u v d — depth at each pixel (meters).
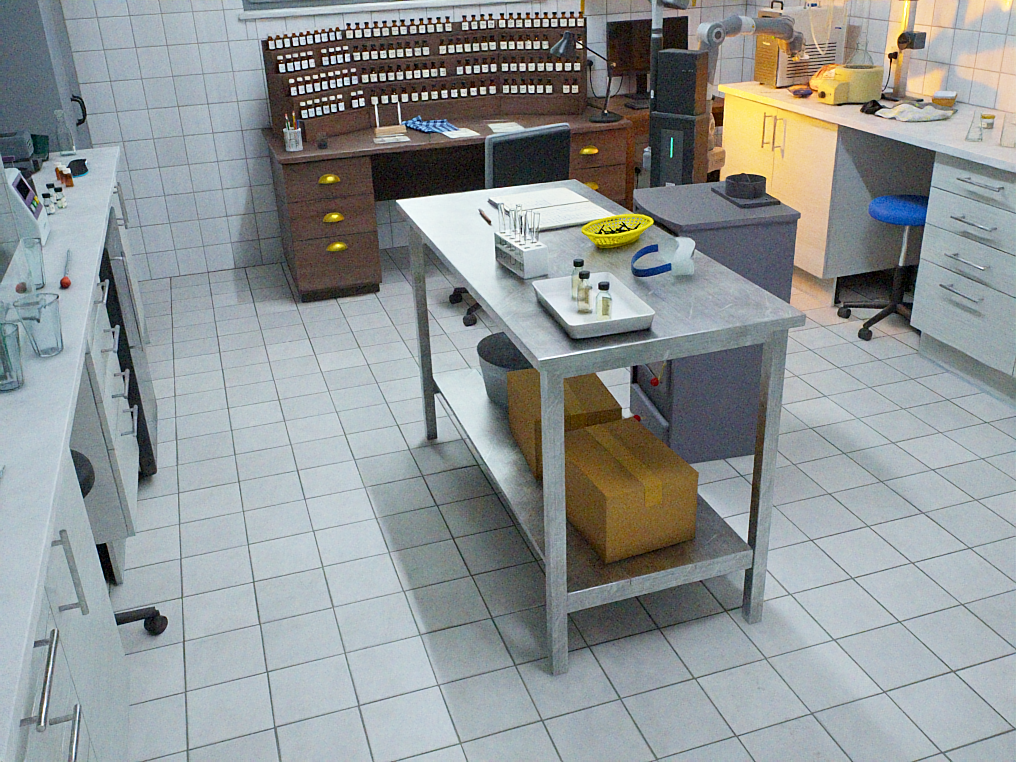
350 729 2.282
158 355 4.358
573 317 2.200
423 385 3.447
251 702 2.374
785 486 3.170
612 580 2.367
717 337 2.126
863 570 2.754
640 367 3.548
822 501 3.082
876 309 4.529
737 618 2.588
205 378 4.114
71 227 2.988
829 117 4.170
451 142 4.720
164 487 3.314
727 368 3.193
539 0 5.376
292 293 5.039
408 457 3.437
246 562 2.902
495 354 3.410
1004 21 3.997
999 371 3.627
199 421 3.753
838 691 2.333
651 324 2.155
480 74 5.230
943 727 2.218
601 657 2.471
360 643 2.554
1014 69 3.989
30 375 1.982
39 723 1.235
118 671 2.104
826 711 2.276
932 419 3.544
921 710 2.267
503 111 5.271
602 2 5.491
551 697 2.351
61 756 1.478
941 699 2.296
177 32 4.876
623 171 5.103
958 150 3.496
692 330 2.115
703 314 2.197
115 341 2.775
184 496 3.256
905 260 4.199
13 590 1.327
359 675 2.445
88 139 4.824
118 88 4.894
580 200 3.070
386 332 4.503
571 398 2.823
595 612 2.632
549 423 2.108
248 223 5.364
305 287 4.814
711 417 3.261
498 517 3.069
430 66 5.182
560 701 2.337
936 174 3.676
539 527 2.585
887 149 4.314
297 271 4.769
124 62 4.855
